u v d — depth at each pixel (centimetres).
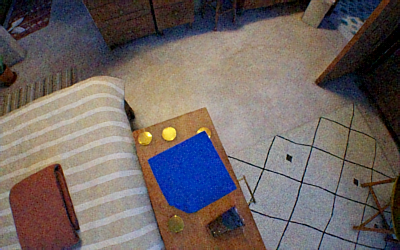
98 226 70.0
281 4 199.9
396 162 129.6
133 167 86.4
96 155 81.2
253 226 77.5
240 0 174.7
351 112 146.2
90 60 169.4
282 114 146.6
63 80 160.9
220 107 149.1
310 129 140.8
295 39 177.9
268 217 117.9
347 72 156.3
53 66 168.5
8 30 195.9
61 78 161.9
